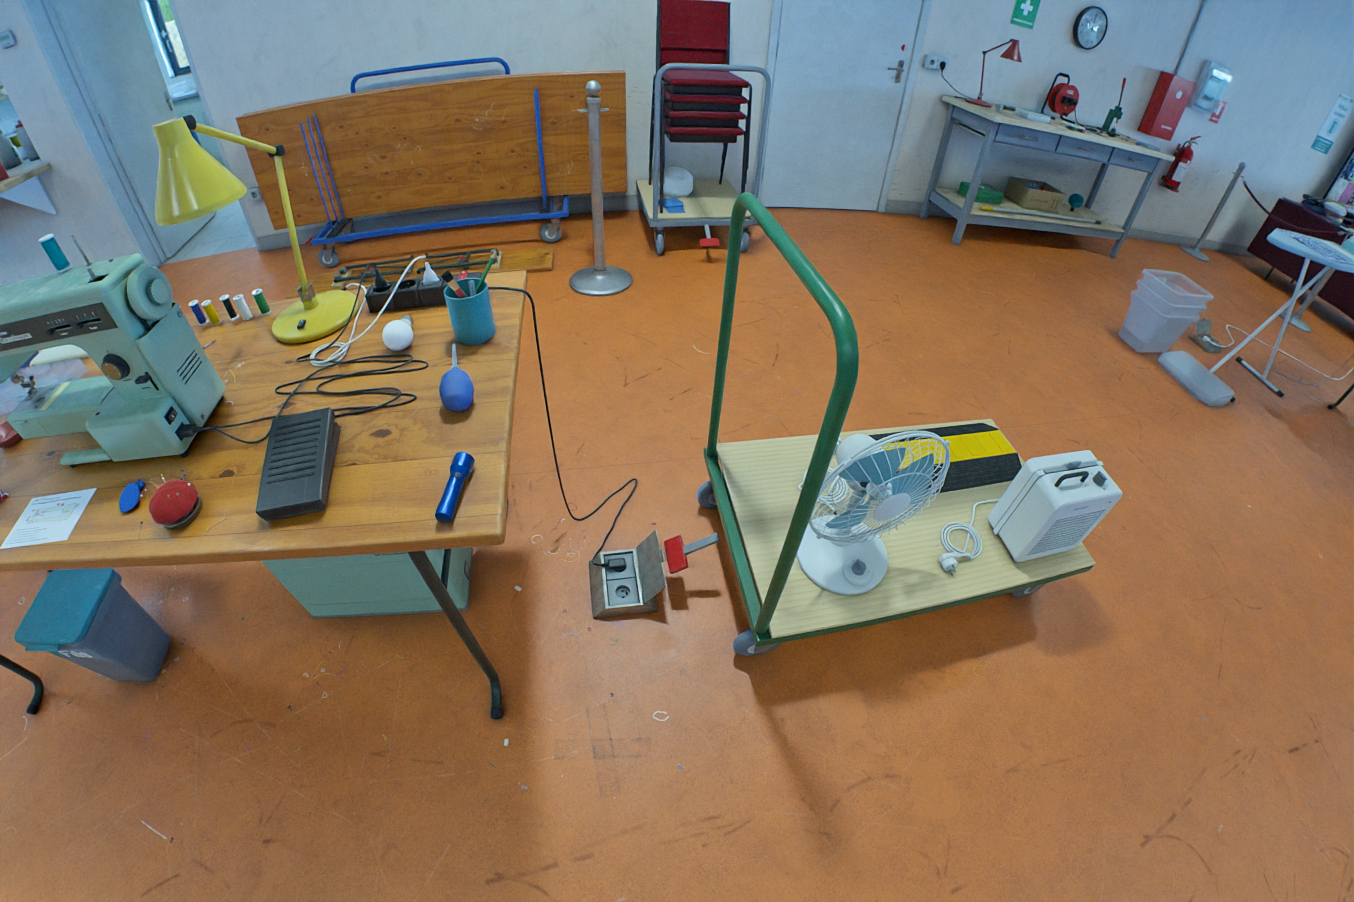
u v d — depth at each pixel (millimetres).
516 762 1077
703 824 1001
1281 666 1173
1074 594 1406
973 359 2283
